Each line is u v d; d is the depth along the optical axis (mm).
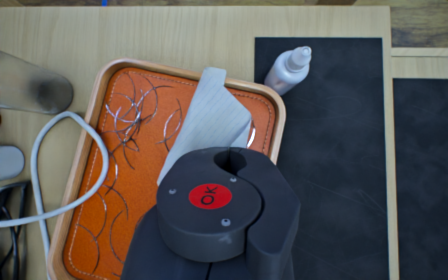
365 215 235
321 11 257
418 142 383
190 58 261
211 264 58
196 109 214
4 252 254
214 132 227
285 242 53
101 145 230
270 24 259
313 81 249
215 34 262
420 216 373
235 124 229
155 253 62
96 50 268
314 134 244
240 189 81
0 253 254
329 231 235
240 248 60
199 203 71
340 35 254
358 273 231
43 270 250
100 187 240
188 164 107
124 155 239
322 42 252
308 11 258
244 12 262
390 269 231
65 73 268
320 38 253
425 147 381
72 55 269
